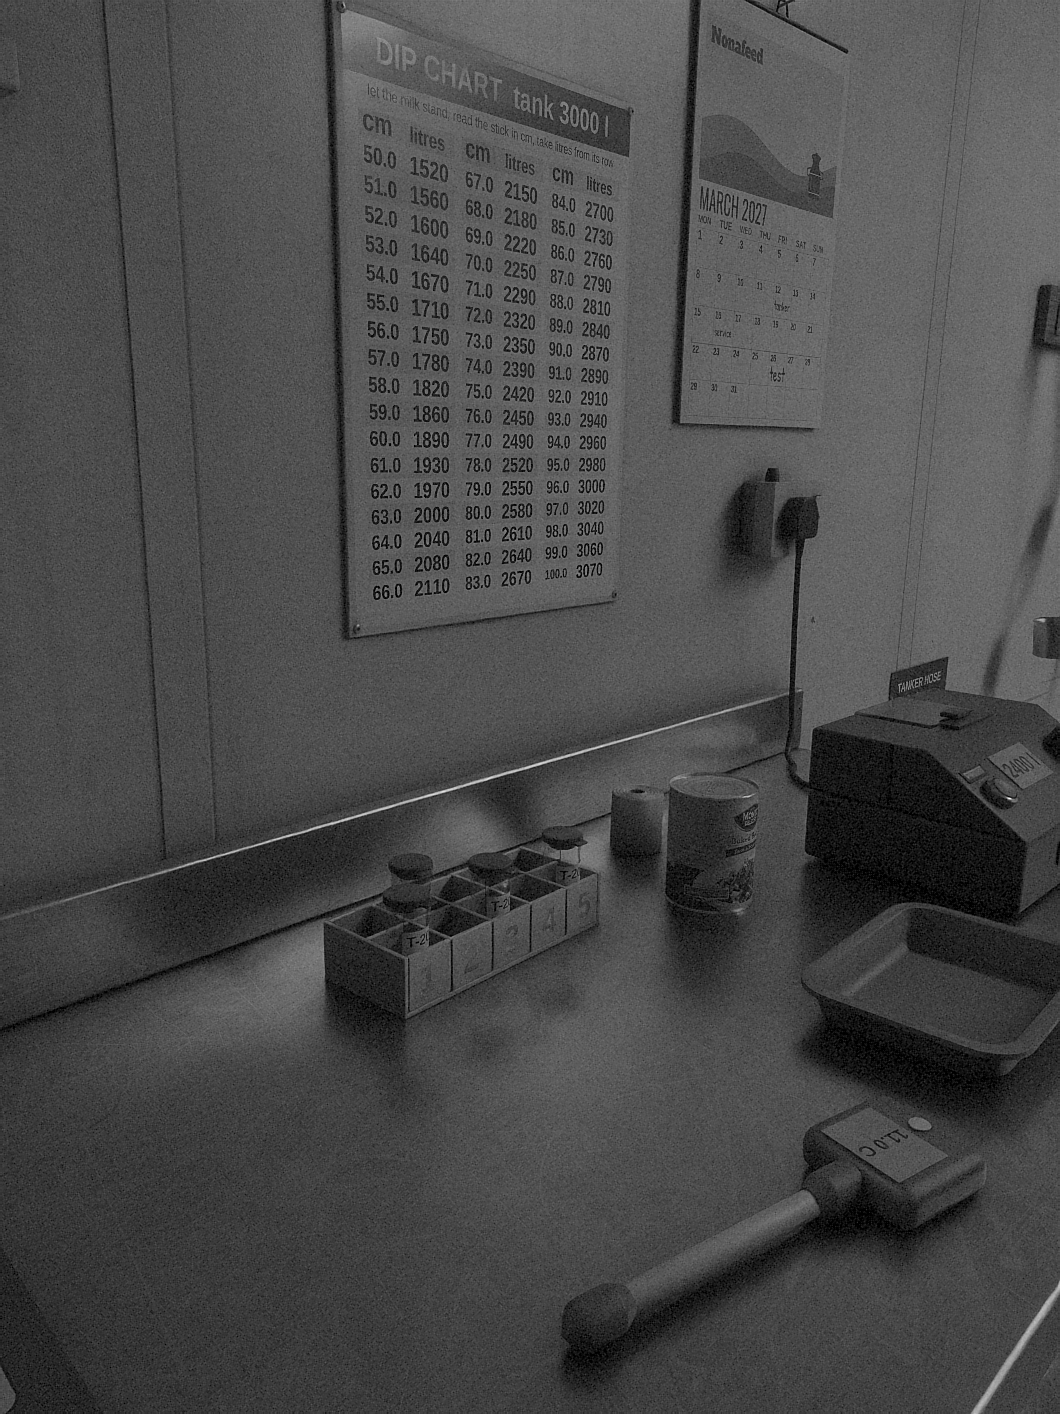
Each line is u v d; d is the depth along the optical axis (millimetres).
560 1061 703
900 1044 714
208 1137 623
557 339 1040
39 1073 685
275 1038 726
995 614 1948
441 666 1010
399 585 951
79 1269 526
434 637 998
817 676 1525
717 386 1231
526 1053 712
